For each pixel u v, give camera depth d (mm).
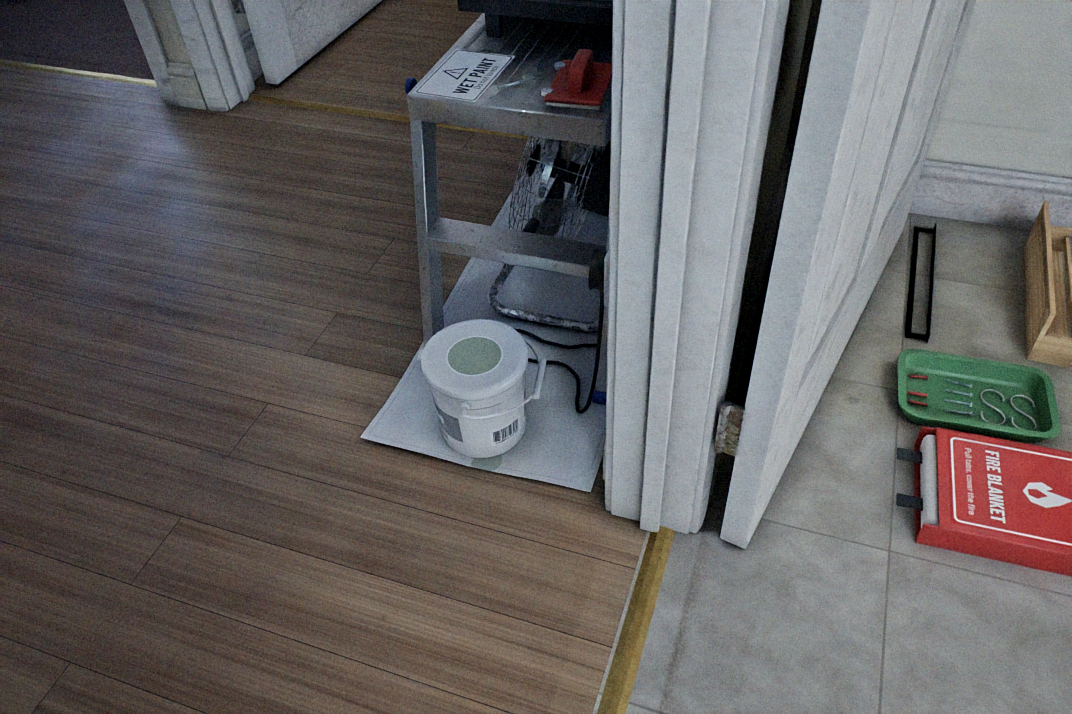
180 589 1221
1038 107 1575
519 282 1681
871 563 1197
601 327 1222
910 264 1665
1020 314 1547
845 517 1254
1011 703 1048
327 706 1088
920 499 1235
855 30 682
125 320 1659
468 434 1316
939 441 1284
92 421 1468
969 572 1179
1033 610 1135
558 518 1277
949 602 1149
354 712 1080
